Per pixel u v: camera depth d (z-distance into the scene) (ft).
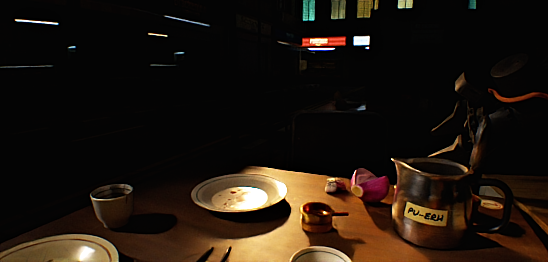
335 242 1.386
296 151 3.958
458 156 1.625
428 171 1.568
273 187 1.930
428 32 16.485
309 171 3.964
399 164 1.477
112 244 1.217
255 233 1.465
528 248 1.243
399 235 1.417
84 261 1.160
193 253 1.291
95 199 1.398
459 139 1.524
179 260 1.237
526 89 1.338
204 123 18.319
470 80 1.519
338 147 3.899
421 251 1.293
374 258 1.256
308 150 3.957
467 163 1.584
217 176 2.260
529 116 1.397
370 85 18.113
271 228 1.513
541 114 1.362
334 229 1.503
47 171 9.147
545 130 14.395
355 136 3.832
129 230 1.463
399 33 17.344
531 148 12.314
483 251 1.258
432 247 1.297
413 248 1.319
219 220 1.591
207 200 1.767
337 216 1.640
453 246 1.287
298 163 3.964
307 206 1.595
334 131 3.907
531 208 1.666
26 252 1.128
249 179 2.066
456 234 1.267
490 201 1.768
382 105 7.054
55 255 1.172
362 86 64.807
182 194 1.924
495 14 15.158
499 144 1.202
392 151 12.086
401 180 1.442
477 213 1.598
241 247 1.345
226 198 1.839
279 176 2.264
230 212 1.677
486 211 1.645
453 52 16.316
